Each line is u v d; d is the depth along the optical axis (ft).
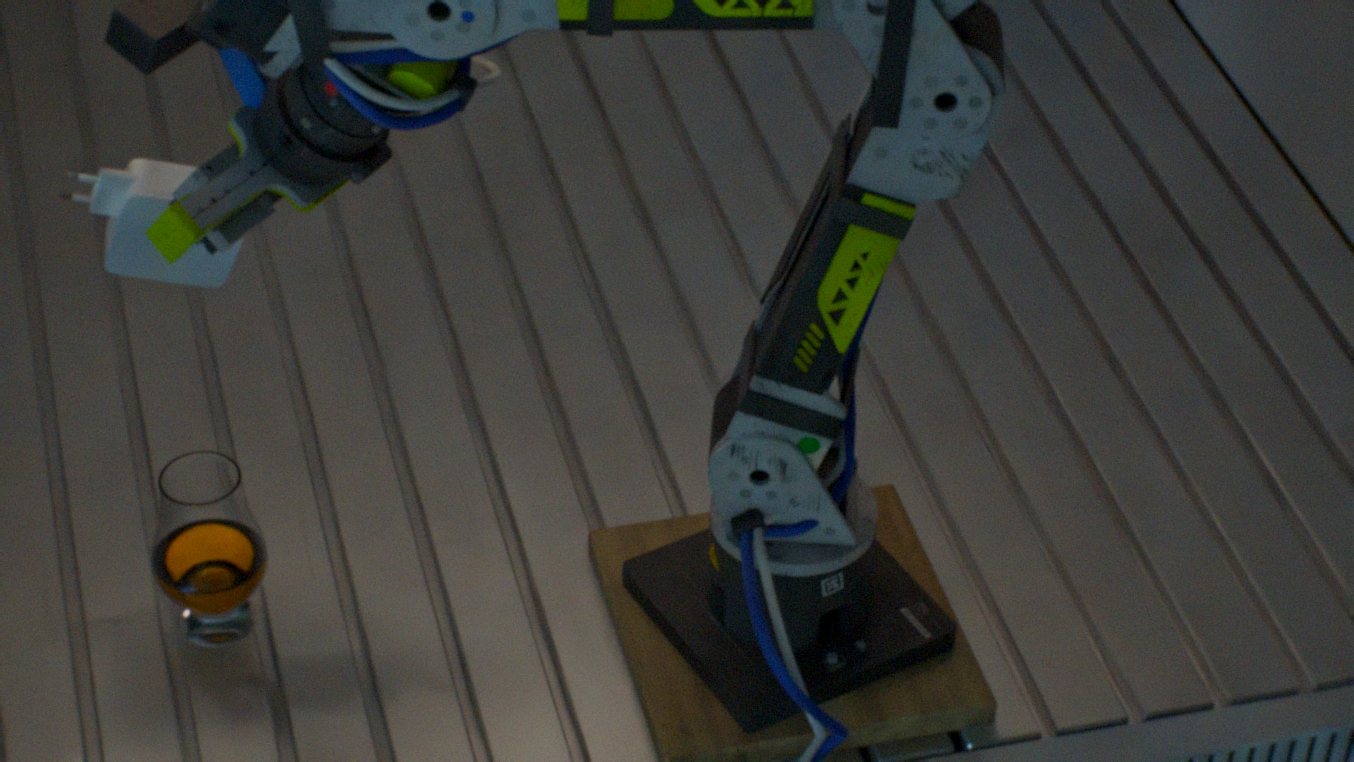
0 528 5.555
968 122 4.453
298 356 5.991
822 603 5.112
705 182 6.580
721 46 6.965
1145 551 5.575
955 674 5.214
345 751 5.114
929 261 6.294
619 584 5.383
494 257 6.274
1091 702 5.247
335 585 5.449
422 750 5.119
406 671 5.273
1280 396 5.952
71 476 5.679
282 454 5.744
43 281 6.173
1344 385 5.984
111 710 5.181
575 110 6.731
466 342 6.038
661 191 6.481
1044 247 6.395
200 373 5.939
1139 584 5.496
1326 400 5.945
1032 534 5.603
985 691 5.182
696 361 6.006
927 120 4.458
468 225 6.365
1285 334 6.116
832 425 4.893
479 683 5.253
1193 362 6.084
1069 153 6.640
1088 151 6.641
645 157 6.585
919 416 5.877
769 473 4.959
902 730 5.141
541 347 6.035
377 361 6.044
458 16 4.394
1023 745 5.172
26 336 6.024
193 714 5.179
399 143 6.610
